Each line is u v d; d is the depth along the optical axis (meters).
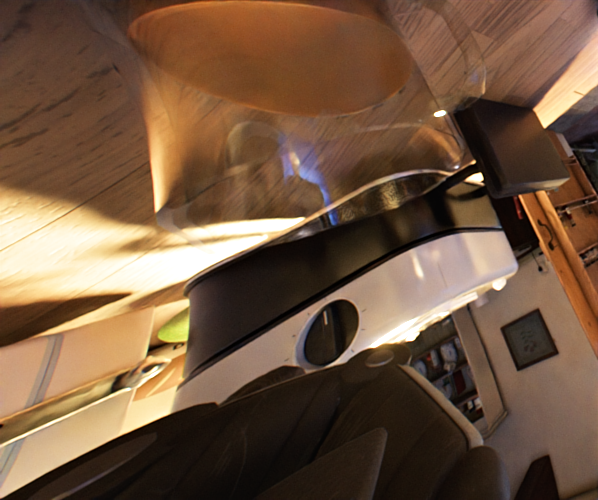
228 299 0.391
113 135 0.299
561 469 3.080
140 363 0.485
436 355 3.724
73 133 0.293
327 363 0.360
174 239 0.431
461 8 0.307
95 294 0.474
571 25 0.410
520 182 0.404
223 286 0.396
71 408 0.466
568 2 0.371
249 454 0.095
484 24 0.338
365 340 0.354
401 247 0.380
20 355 0.468
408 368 0.106
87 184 0.333
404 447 0.086
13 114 0.277
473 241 0.443
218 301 0.393
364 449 0.056
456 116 0.435
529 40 0.395
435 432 0.086
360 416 0.095
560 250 2.230
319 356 0.362
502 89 0.457
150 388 0.657
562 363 3.095
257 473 0.096
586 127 3.628
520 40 0.387
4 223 0.350
